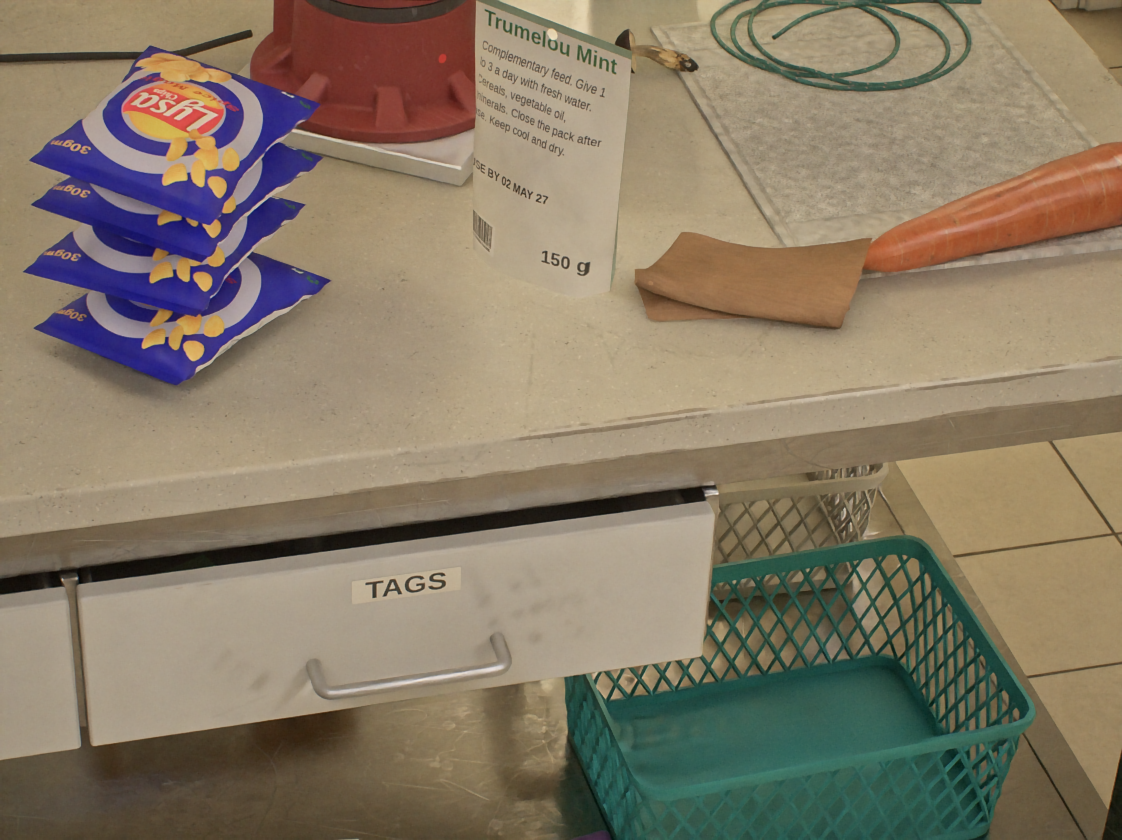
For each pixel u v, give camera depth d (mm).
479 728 2301
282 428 1702
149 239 1670
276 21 2035
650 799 2231
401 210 1927
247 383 1741
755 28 2175
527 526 1786
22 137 1990
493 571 1783
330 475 1685
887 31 2180
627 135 2030
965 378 1780
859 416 1773
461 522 1964
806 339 1810
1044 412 1865
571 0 2211
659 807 2224
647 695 2322
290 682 1793
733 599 2459
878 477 2390
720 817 2217
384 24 1955
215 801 2216
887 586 2340
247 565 1740
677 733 2299
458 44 1994
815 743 2296
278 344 1780
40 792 2216
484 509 1783
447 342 1790
